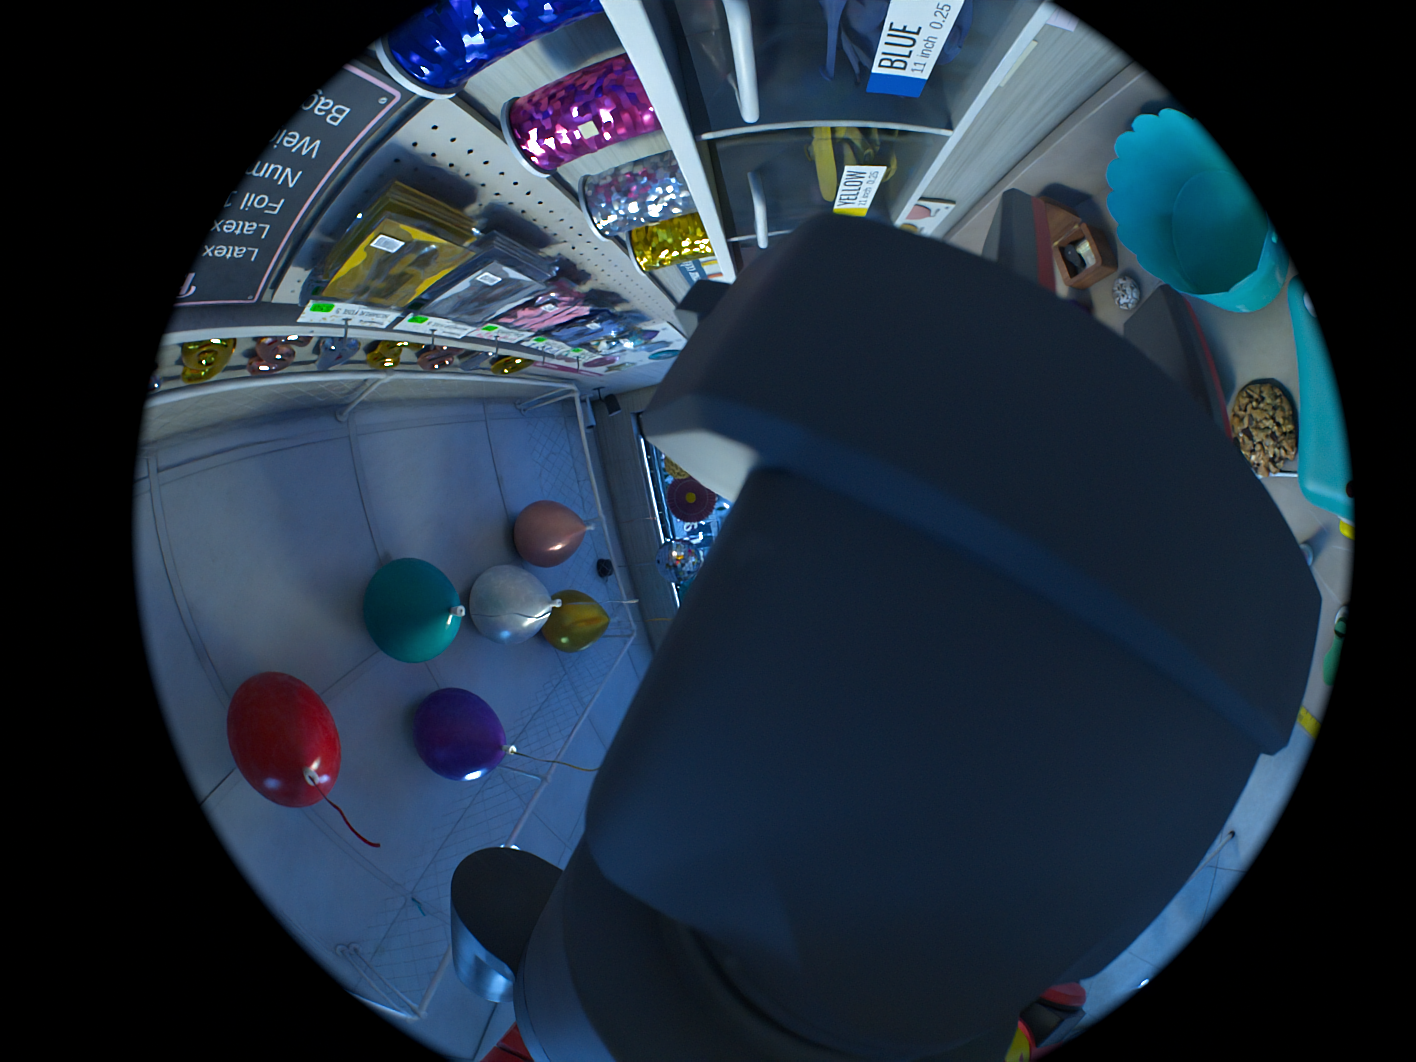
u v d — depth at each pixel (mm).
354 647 512
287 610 338
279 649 293
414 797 523
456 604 648
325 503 477
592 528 1249
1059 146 126
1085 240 224
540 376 1088
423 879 389
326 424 466
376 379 508
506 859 53
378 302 204
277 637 295
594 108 99
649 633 2432
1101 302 267
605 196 201
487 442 1129
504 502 1213
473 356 623
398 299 223
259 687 174
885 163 158
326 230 96
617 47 85
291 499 374
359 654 523
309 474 426
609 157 224
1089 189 170
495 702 984
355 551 565
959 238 416
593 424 1757
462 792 696
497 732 673
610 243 389
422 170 118
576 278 466
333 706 399
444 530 903
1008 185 235
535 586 987
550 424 1563
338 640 469
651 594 2331
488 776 828
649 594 2332
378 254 141
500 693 1021
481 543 1071
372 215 109
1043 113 99
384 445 670
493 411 1159
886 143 138
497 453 1186
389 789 459
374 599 511
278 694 203
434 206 153
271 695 188
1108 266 214
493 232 241
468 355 628
